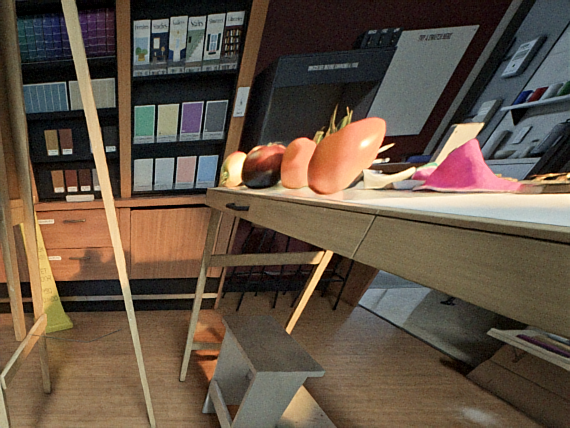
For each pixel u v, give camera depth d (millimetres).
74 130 1739
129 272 2041
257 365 690
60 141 1743
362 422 1188
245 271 2429
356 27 1464
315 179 377
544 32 2449
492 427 1136
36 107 1642
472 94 1610
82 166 1869
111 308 2295
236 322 895
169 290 2155
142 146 1726
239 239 2243
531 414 1178
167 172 1841
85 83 470
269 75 1408
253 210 517
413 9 1416
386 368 1499
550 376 1133
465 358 1544
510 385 1245
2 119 593
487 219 177
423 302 2198
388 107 1664
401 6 1411
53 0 1348
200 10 1391
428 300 2226
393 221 234
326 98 1619
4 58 555
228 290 2561
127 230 1834
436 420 1180
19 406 1368
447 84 1594
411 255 219
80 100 1614
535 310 150
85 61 452
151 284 2127
